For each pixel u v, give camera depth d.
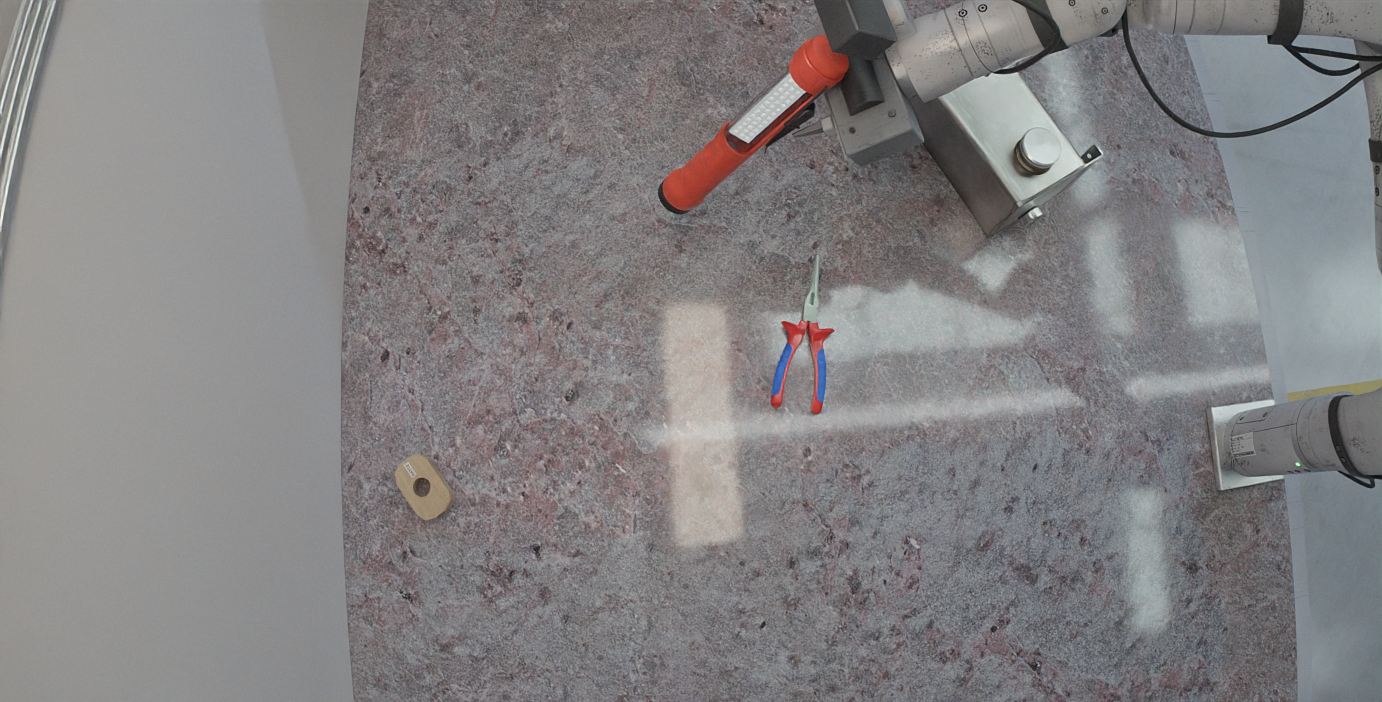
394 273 0.984
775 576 0.889
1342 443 0.650
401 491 0.894
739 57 1.024
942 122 0.904
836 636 0.871
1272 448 0.774
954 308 0.943
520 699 0.870
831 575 0.886
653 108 1.013
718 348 0.945
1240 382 0.905
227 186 0.712
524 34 1.047
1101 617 0.857
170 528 0.584
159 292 0.598
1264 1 0.488
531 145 1.011
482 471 0.928
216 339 0.685
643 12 1.046
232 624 0.654
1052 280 0.944
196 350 0.650
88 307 0.505
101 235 0.522
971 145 0.871
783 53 1.023
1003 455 0.904
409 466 0.900
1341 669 1.579
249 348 0.745
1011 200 0.854
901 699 0.852
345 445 0.941
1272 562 0.854
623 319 0.958
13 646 0.386
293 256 0.850
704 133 1.003
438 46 1.051
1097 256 0.948
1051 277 0.945
